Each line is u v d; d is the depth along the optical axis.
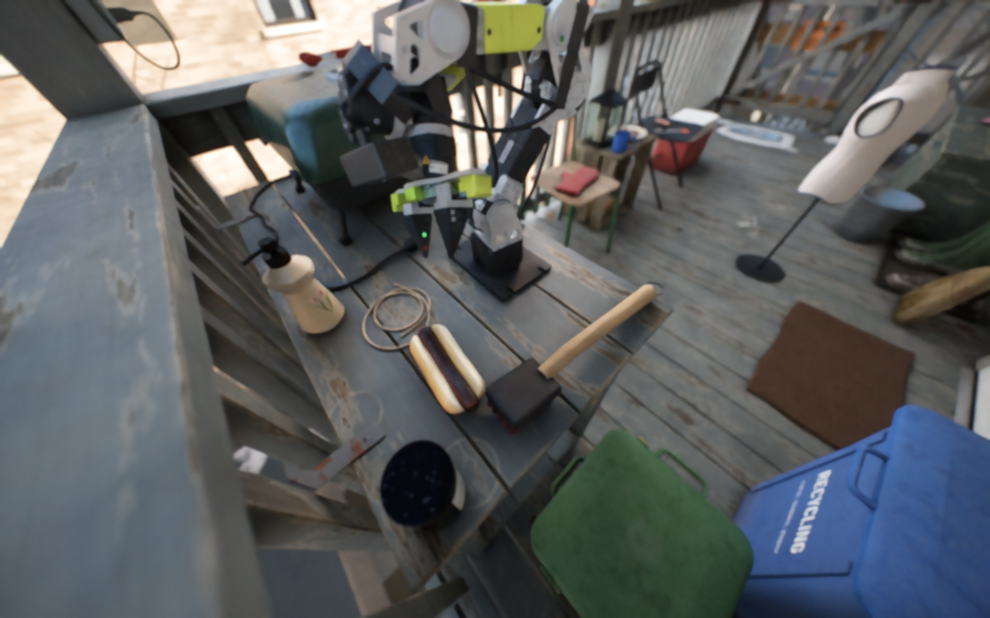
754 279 1.636
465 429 0.383
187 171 0.806
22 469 0.161
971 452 0.520
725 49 2.660
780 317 1.460
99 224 0.333
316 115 0.495
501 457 0.358
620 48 1.689
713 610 0.533
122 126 0.582
